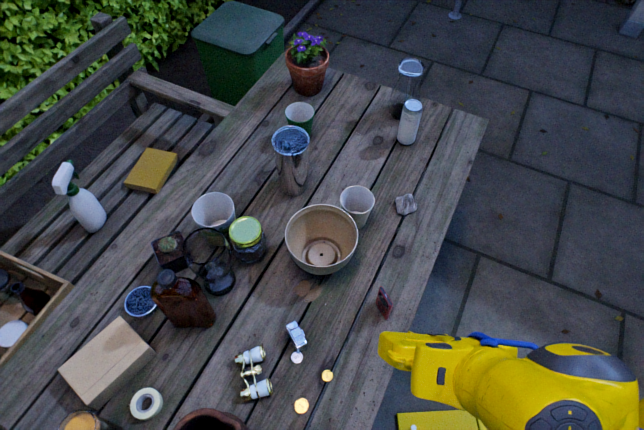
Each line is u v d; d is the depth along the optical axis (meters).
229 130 1.261
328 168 1.195
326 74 1.413
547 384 0.422
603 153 2.242
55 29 1.887
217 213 1.059
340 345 0.911
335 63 2.618
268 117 1.294
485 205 2.038
